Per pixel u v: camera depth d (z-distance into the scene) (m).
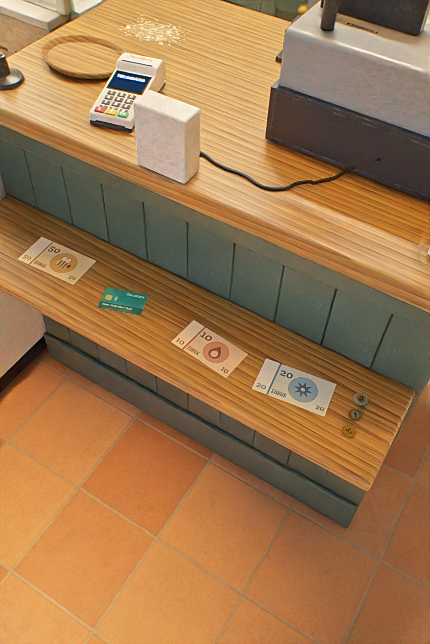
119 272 1.215
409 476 1.638
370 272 0.874
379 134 0.925
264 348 1.108
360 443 0.992
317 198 0.960
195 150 0.948
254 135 1.063
